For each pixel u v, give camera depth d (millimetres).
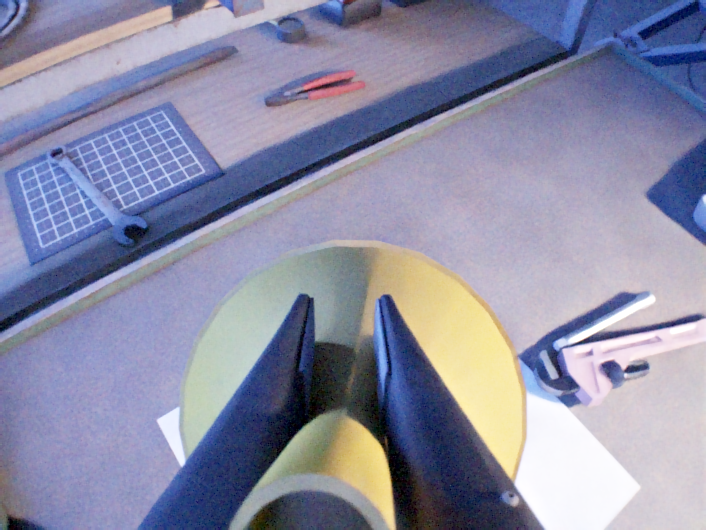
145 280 580
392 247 213
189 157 758
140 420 482
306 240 621
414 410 92
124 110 829
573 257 618
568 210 665
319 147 781
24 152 766
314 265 196
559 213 662
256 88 869
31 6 469
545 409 501
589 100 820
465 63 937
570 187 692
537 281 595
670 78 846
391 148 707
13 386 494
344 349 140
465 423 88
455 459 79
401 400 96
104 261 643
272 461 80
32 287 615
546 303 577
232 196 715
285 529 67
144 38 465
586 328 543
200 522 66
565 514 439
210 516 67
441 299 185
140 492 441
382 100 857
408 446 84
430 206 661
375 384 128
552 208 666
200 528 65
